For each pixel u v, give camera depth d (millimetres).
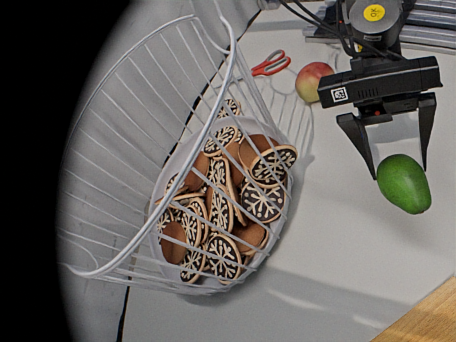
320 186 605
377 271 564
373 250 574
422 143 452
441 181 611
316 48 707
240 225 540
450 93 667
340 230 582
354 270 564
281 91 670
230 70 296
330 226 584
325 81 331
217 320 529
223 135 581
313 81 598
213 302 538
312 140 632
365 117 437
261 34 733
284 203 533
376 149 627
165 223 545
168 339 509
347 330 535
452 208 597
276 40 722
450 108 656
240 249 515
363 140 434
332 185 606
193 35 558
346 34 661
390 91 342
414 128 641
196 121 652
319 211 591
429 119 423
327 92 327
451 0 707
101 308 443
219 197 492
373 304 549
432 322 525
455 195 604
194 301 536
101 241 447
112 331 480
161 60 501
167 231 529
